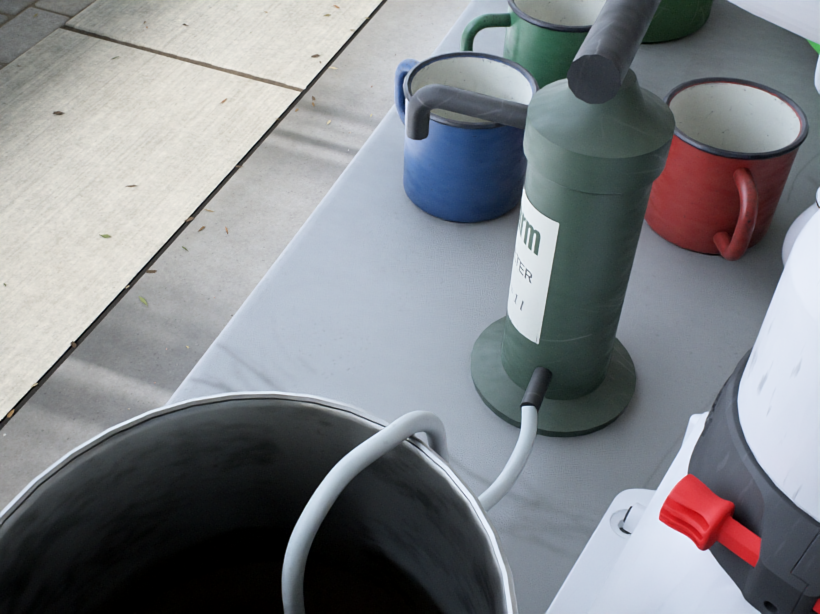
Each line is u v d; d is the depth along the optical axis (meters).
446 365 0.574
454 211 0.659
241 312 0.600
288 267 0.630
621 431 0.543
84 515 0.381
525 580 0.475
